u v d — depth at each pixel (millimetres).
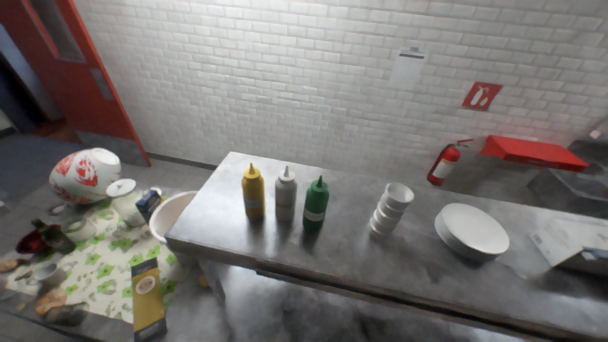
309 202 523
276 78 1958
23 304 850
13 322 1506
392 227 544
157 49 2006
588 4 1311
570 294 513
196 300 907
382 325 889
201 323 848
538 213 714
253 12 1674
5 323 1499
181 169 2846
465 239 557
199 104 2289
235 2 1656
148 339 790
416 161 2208
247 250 536
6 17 1892
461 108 1813
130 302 883
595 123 1692
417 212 676
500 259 571
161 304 871
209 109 2303
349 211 658
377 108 1949
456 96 1764
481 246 543
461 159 2099
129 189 1028
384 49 1658
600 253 494
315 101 2021
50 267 918
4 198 2109
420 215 668
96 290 907
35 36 1952
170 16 1808
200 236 556
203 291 936
